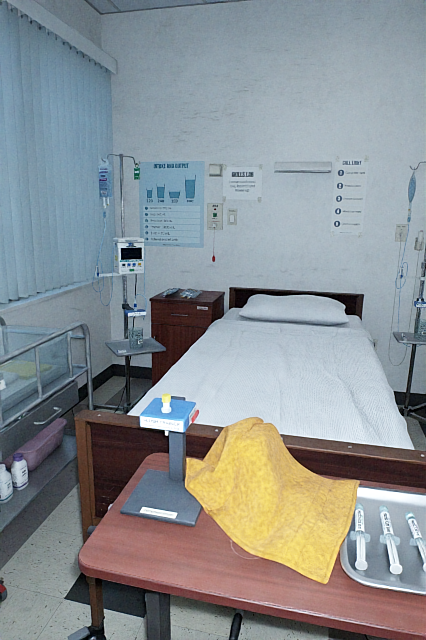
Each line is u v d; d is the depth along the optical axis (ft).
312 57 9.359
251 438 2.987
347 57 9.205
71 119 8.798
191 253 10.979
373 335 10.402
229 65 9.780
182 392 5.417
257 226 10.453
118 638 4.679
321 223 10.101
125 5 9.706
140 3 9.606
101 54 9.546
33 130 7.671
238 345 7.365
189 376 5.964
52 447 6.781
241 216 10.487
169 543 2.583
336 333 8.125
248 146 10.086
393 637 2.057
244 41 9.595
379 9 8.865
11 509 5.528
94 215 9.978
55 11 8.486
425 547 2.546
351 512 2.745
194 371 6.140
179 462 3.088
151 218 11.007
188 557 2.479
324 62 9.328
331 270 10.288
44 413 5.870
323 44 9.253
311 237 10.223
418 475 3.300
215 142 10.235
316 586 2.290
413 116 9.172
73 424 9.432
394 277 9.997
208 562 2.445
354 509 2.880
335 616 2.116
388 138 9.379
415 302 8.563
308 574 2.346
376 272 10.064
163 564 2.426
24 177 7.655
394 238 9.809
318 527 2.566
